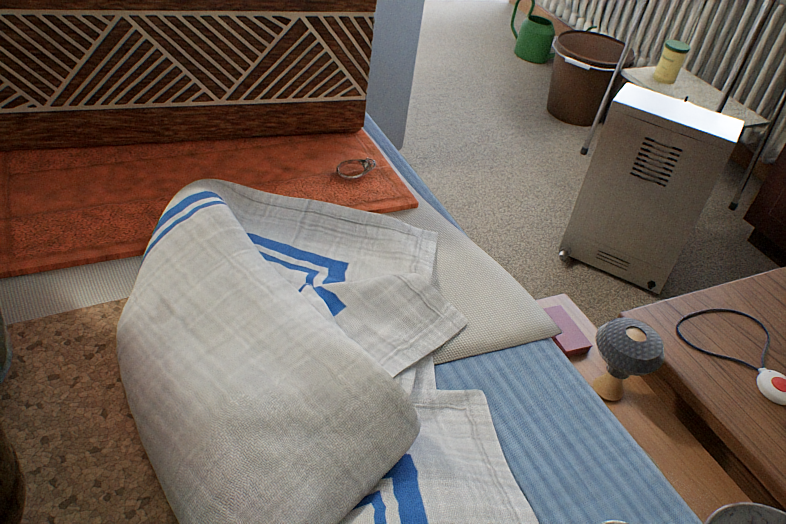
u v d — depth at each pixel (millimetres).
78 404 286
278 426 254
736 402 748
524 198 2116
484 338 353
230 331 287
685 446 743
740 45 2270
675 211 1670
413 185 455
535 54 2911
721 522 624
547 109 2606
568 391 334
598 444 312
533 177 2219
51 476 260
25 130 407
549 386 335
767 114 2236
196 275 313
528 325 365
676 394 805
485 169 2217
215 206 345
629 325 739
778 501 680
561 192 2172
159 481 255
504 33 3162
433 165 2193
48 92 397
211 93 432
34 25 372
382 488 259
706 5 2361
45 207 380
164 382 272
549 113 2590
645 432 750
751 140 2276
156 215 388
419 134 2335
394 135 2138
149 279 319
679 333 817
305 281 359
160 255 326
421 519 246
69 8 372
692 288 1882
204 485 241
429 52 2880
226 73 426
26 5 364
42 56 383
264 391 262
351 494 251
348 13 427
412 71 2039
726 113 2030
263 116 452
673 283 1888
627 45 2125
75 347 309
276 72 435
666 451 734
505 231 1970
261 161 444
